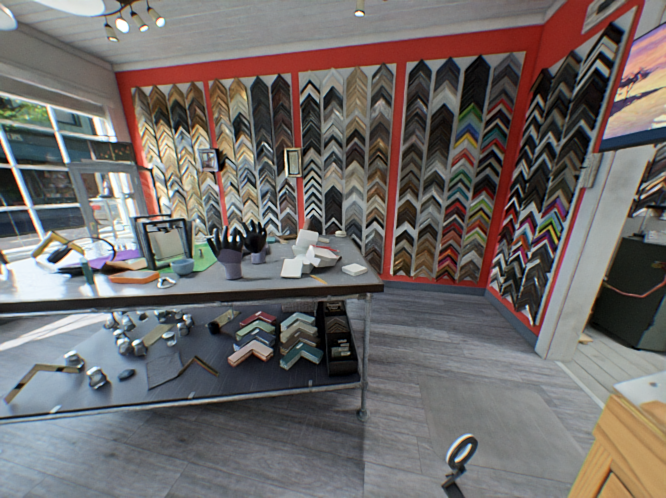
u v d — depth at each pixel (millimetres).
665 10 1023
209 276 973
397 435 1105
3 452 1019
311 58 2217
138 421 1160
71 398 1018
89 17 1888
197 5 1757
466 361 1585
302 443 1066
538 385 1394
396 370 1501
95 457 1004
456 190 2272
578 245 1377
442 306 2329
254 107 2433
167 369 1179
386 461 999
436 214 2398
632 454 270
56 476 936
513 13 1809
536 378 1446
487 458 1004
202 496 880
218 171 2756
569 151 1470
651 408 247
